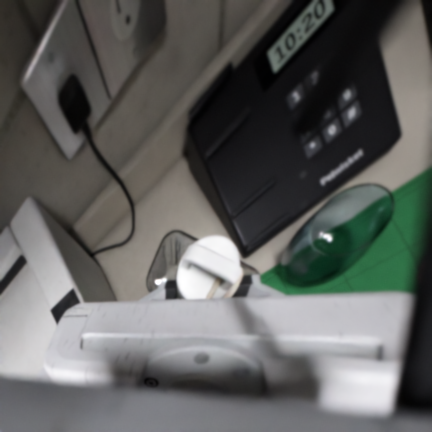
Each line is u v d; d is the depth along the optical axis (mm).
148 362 95
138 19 208
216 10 232
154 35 221
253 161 274
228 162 280
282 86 244
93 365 104
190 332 105
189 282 142
